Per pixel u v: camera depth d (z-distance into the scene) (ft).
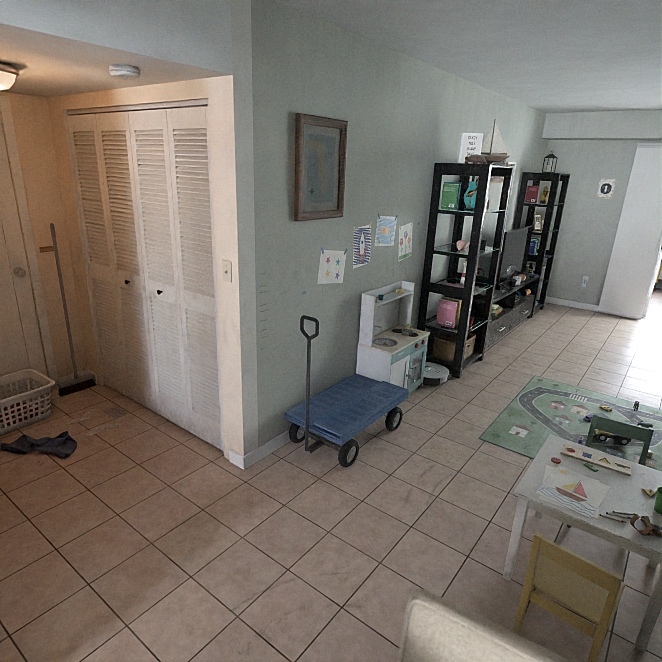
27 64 6.743
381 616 6.322
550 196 18.139
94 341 12.013
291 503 8.369
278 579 6.834
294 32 7.685
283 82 7.750
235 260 7.916
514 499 8.690
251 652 5.793
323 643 5.935
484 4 7.077
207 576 6.832
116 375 11.874
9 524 7.653
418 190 12.254
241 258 7.927
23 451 9.390
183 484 8.755
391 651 5.869
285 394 9.784
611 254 19.880
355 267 10.744
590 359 15.473
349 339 11.279
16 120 10.099
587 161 19.802
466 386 13.189
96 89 8.956
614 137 18.096
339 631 6.096
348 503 8.424
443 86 12.010
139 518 7.886
